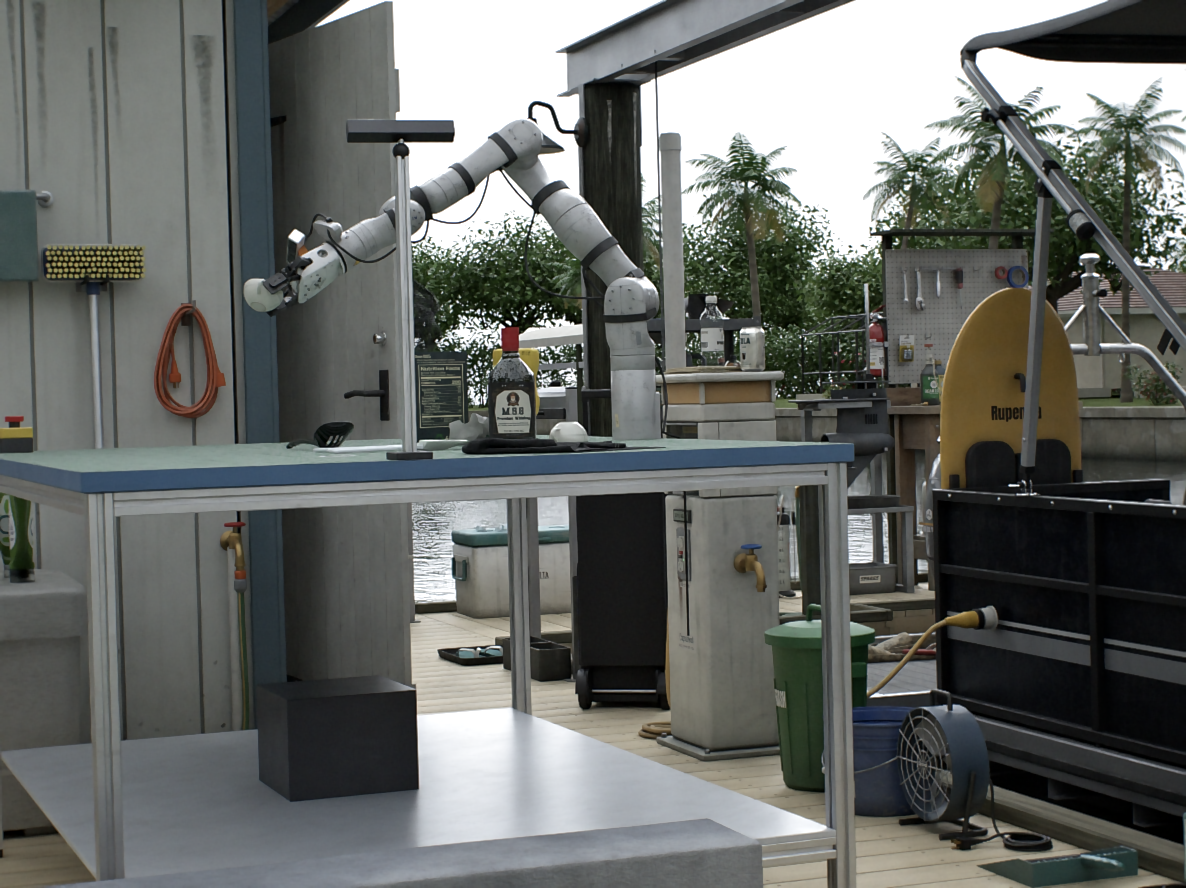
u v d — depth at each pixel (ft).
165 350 18.048
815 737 17.002
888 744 15.963
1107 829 14.664
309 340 19.132
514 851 9.873
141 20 18.181
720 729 18.727
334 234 13.852
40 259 17.913
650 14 23.680
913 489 34.230
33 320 17.907
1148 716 18.166
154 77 18.224
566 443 11.735
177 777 14.170
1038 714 19.797
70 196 17.992
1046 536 19.573
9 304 17.829
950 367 21.642
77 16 17.996
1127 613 18.408
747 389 18.824
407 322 11.081
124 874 10.485
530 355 14.132
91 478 10.370
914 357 34.498
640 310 14.173
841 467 11.956
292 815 12.776
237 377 18.500
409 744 13.492
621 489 11.456
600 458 11.373
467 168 14.387
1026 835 14.988
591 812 12.633
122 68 18.130
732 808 12.644
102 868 10.441
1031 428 19.594
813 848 11.946
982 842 14.879
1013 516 20.098
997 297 21.688
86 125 18.032
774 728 18.908
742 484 11.726
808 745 17.016
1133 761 18.069
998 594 20.396
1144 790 17.898
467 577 31.131
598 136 25.141
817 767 17.019
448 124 11.098
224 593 18.482
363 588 18.370
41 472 11.678
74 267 17.811
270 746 13.642
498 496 11.193
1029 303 21.809
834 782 11.967
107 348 18.113
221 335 18.448
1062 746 19.089
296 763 13.219
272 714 13.562
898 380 34.402
